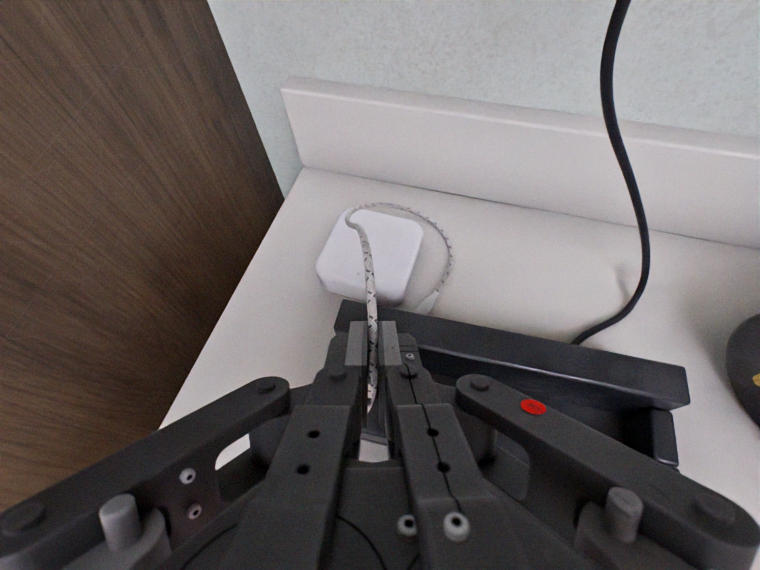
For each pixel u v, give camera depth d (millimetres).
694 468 220
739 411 234
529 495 84
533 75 249
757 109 228
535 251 301
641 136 246
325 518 52
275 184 421
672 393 189
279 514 53
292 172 405
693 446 226
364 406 115
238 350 272
